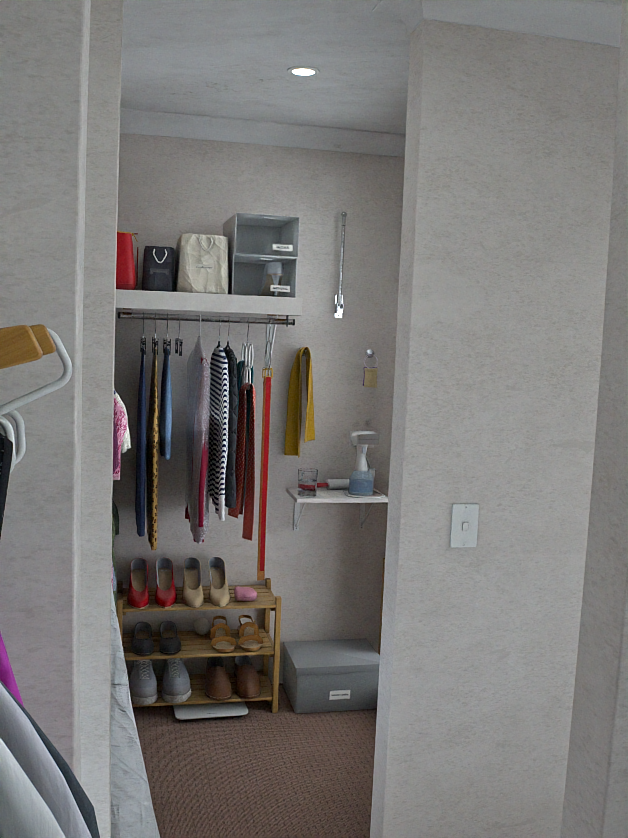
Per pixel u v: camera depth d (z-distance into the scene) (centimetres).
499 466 217.1
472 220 208.2
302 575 370.9
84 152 96.8
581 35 208.3
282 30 233.7
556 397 218.5
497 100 206.2
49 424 93.0
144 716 336.0
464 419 213.5
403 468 211.4
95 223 188.6
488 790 227.3
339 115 325.0
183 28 234.6
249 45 247.3
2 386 91.5
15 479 92.9
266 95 300.8
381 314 365.7
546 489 220.8
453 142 204.9
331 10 217.3
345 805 277.4
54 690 96.4
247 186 347.0
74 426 93.7
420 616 216.9
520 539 220.8
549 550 223.0
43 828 37.0
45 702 96.3
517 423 216.9
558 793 232.5
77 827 41.3
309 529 369.2
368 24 226.3
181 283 309.0
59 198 90.6
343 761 306.9
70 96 89.7
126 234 303.9
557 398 218.6
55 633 95.7
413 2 201.2
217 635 351.5
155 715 337.4
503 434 216.3
